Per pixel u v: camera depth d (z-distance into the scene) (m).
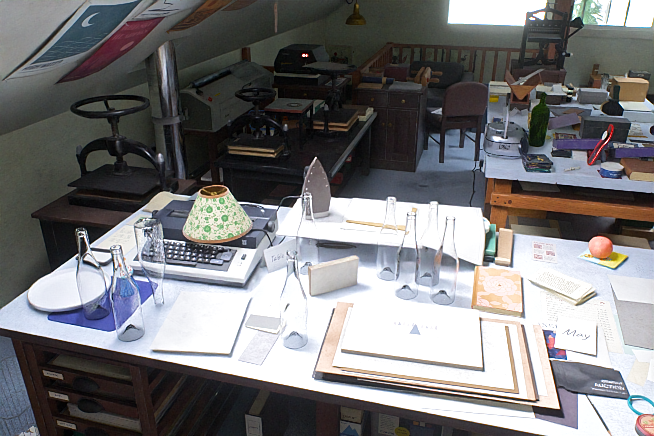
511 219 3.860
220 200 1.911
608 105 3.912
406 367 1.459
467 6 7.878
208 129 4.183
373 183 4.956
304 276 1.953
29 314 1.742
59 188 3.333
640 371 1.503
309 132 4.307
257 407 2.094
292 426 2.392
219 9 3.206
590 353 1.551
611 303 1.801
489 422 1.340
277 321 1.702
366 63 5.843
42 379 1.834
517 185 3.179
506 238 2.165
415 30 8.181
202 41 3.920
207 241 1.896
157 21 2.643
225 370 1.508
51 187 3.267
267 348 1.591
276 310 1.758
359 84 5.077
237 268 1.883
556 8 6.464
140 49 2.989
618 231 3.769
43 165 3.185
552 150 3.132
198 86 4.266
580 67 7.792
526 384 1.407
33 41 1.902
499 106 4.173
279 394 2.213
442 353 1.489
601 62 7.695
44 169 3.196
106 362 1.711
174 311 1.734
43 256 3.267
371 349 1.504
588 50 7.677
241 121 3.776
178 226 2.024
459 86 5.103
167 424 1.893
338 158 3.817
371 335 1.560
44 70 2.234
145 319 1.720
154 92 3.425
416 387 1.411
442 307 1.685
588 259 2.055
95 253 2.072
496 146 3.056
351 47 8.511
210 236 1.897
